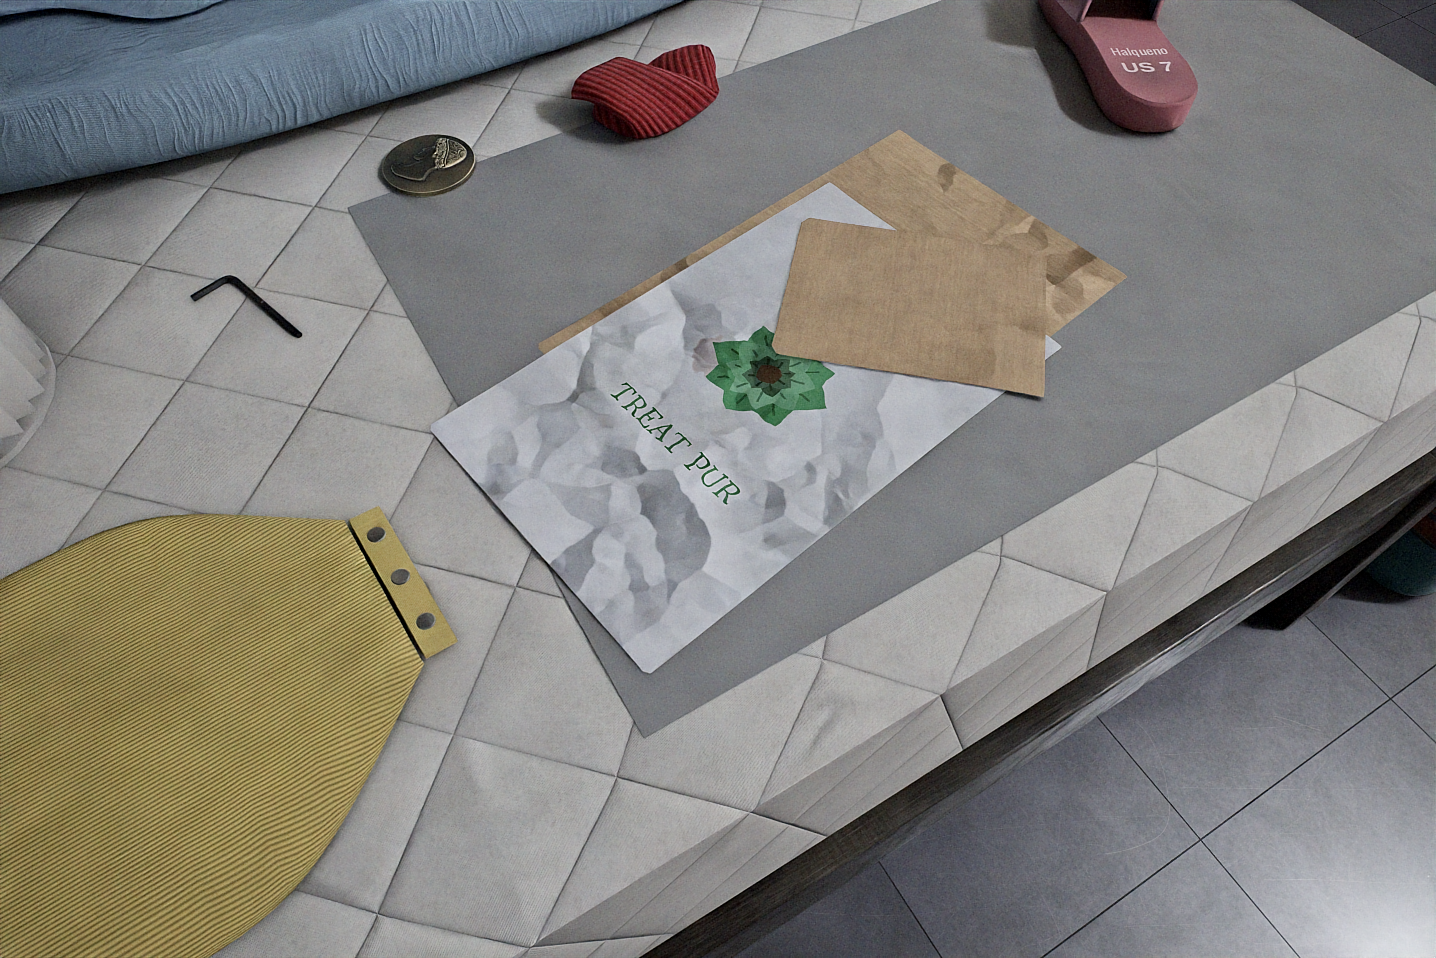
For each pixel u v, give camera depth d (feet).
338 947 1.369
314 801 1.462
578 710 1.567
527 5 2.370
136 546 1.713
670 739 1.540
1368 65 2.590
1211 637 2.824
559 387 1.939
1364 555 3.236
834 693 1.611
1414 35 6.029
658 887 1.611
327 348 2.008
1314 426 1.951
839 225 2.204
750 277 2.116
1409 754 3.447
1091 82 2.499
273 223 2.225
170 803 1.457
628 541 1.740
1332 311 2.075
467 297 2.089
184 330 2.036
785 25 2.694
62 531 1.755
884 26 2.688
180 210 2.249
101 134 2.120
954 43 2.642
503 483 1.808
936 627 1.675
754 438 1.867
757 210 2.252
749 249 2.164
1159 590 2.073
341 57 2.234
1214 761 3.431
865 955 3.073
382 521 1.743
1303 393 1.954
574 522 1.761
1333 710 3.539
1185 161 2.359
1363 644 3.688
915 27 2.686
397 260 2.153
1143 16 2.576
